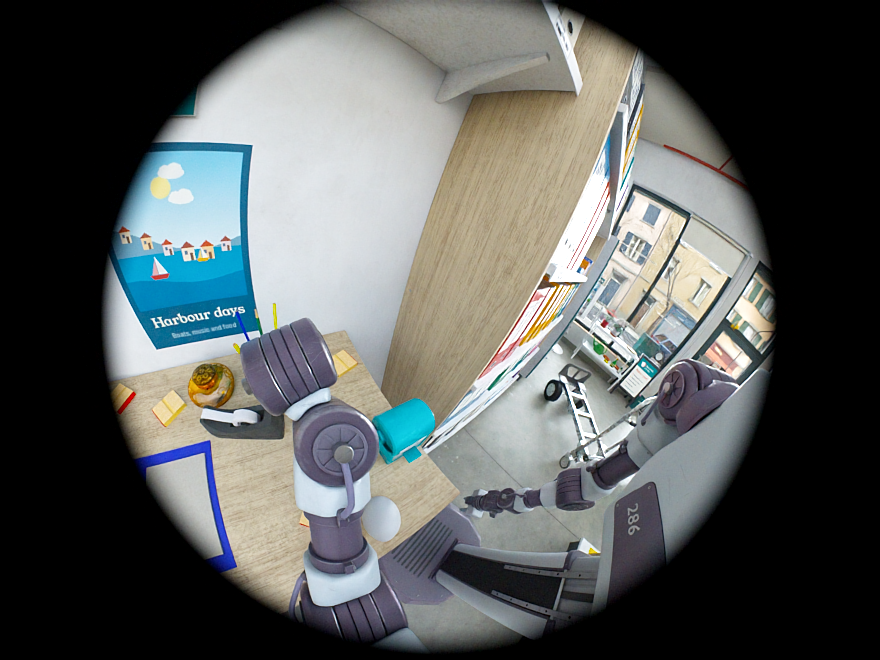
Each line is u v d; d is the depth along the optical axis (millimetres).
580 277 786
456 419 848
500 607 145
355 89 196
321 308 481
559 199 273
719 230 967
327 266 424
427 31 124
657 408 171
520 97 243
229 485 146
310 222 331
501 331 420
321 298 464
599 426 1711
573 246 437
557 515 835
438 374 600
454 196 439
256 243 273
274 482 195
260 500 159
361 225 418
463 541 537
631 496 104
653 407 164
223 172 155
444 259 504
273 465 216
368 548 107
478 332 466
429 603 289
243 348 101
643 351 2339
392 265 560
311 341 132
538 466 1187
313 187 289
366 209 399
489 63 176
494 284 413
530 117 250
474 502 506
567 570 150
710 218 1020
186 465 116
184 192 121
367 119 254
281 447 249
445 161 429
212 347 288
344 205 358
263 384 98
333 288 473
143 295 122
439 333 565
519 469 1145
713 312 1234
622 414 2015
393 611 57
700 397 94
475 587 239
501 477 1069
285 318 415
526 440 1388
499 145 319
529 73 173
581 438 1215
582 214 335
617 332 2342
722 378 87
